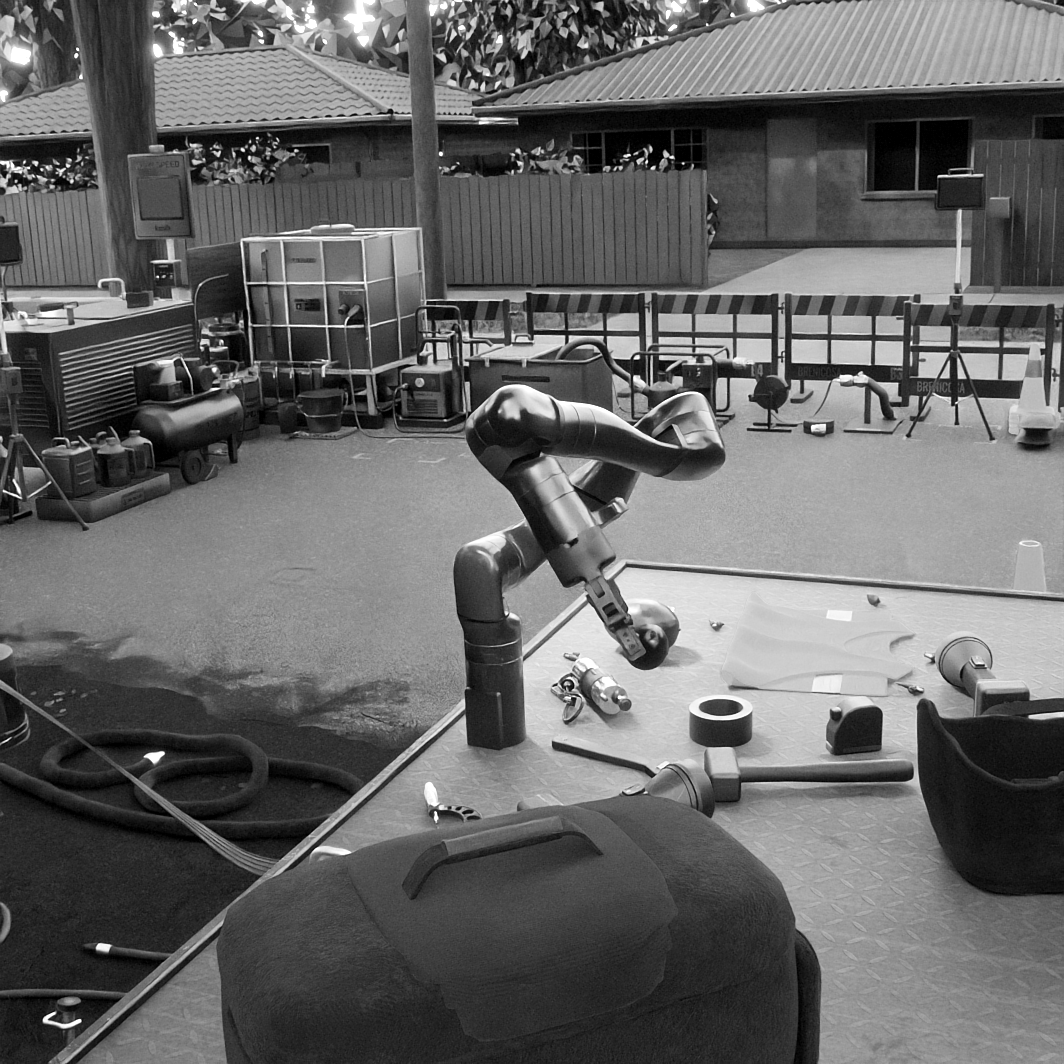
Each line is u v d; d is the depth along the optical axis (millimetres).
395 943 1152
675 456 1834
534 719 2297
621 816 1361
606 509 1698
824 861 1806
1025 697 2101
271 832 3969
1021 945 1595
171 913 3605
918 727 1790
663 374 9611
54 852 3952
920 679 2394
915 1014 1478
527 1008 1131
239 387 9516
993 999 1497
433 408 9814
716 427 1885
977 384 9343
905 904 1694
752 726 2234
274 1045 1094
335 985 1114
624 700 2253
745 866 1277
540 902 1203
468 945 1148
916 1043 1430
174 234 10954
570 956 1150
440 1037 1108
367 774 4384
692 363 9401
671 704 2335
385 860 1285
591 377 9597
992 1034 1437
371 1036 1092
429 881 1244
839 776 1995
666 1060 1196
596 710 2324
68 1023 2888
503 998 1123
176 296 11166
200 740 4563
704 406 1887
